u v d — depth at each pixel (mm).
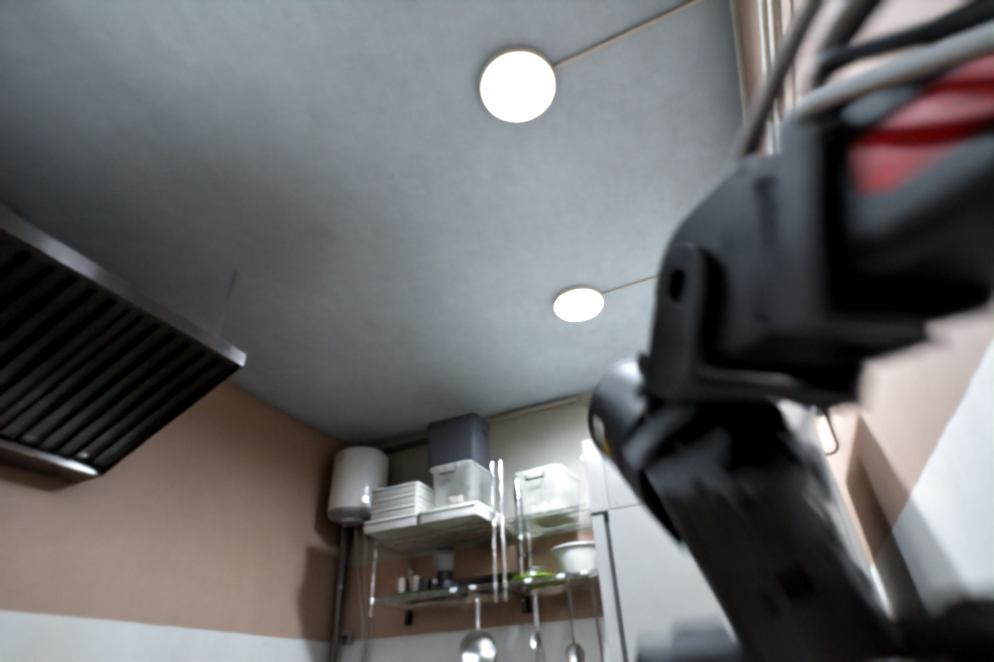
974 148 108
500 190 2556
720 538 195
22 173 2363
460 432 3954
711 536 197
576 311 3268
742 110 2247
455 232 2772
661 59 2053
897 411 1393
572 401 4264
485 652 3239
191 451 3520
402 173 2452
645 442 224
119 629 2861
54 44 1917
